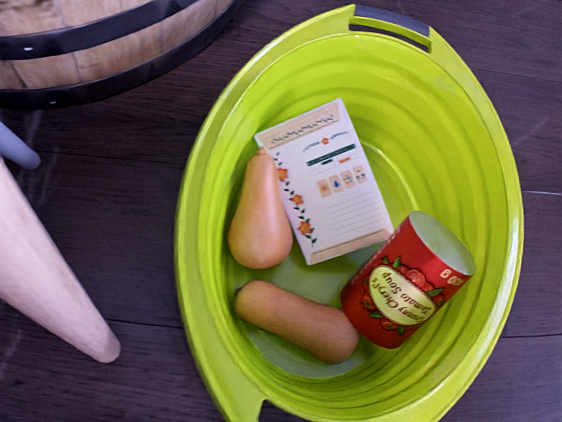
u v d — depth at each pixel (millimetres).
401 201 617
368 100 614
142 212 624
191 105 691
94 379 536
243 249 538
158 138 669
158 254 601
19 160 610
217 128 501
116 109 689
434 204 583
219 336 413
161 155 658
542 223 603
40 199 633
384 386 444
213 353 407
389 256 481
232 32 746
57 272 267
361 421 376
